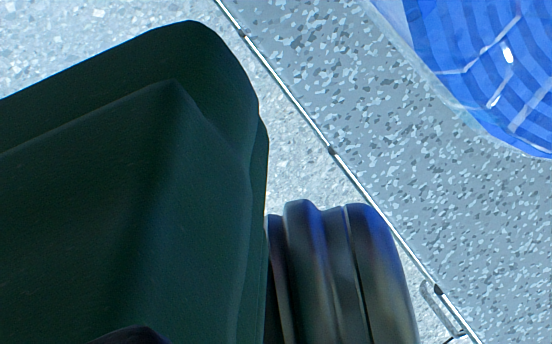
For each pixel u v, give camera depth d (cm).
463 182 66.4
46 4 156.2
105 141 9.8
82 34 160.8
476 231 69.1
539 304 75.4
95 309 7.6
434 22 23.1
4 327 7.9
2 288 8.4
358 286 12.9
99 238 8.4
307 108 58.8
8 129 12.2
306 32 56.2
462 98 24.6
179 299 8.4
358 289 12.9
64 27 159.1
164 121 9.7
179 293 8.4
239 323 9.5
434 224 67.2
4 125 12.3
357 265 13.1
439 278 69.9
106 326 7.4
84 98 12.0
